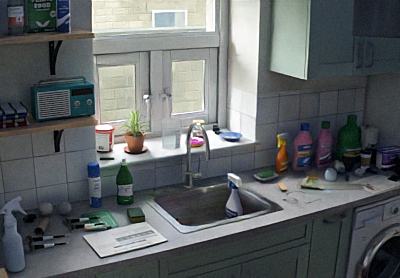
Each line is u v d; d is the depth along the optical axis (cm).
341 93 313.2
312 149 312.9
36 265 187.1
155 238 210.2
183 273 215.1
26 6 204.0
